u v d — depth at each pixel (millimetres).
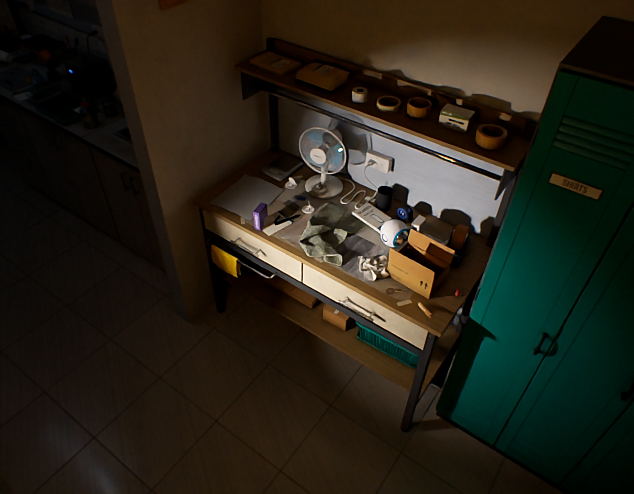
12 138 3389
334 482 2264
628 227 1383
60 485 2226
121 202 2920
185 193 2398
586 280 1551
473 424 2311
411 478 2286
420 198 2351
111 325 2864
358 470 2305
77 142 2827
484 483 2278
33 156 3343
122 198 2882
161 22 1889
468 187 2161
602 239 1447
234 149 2561
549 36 1653
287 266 2239
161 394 2559
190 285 2742
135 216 2912
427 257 2061
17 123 3193
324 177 2433
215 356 2731
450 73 1925
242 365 2694
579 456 2008
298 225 2281
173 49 1987
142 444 2369
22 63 3342
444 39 1866
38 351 2727
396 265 2001
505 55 1769
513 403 2066
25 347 2743
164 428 2428
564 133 1355
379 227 2260
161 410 2496
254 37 2336
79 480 2243
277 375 2655
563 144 1369
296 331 2865
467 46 1830
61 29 3367
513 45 1735
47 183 3466
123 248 3320
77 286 3070
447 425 2475
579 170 1377
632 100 1208
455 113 1840
